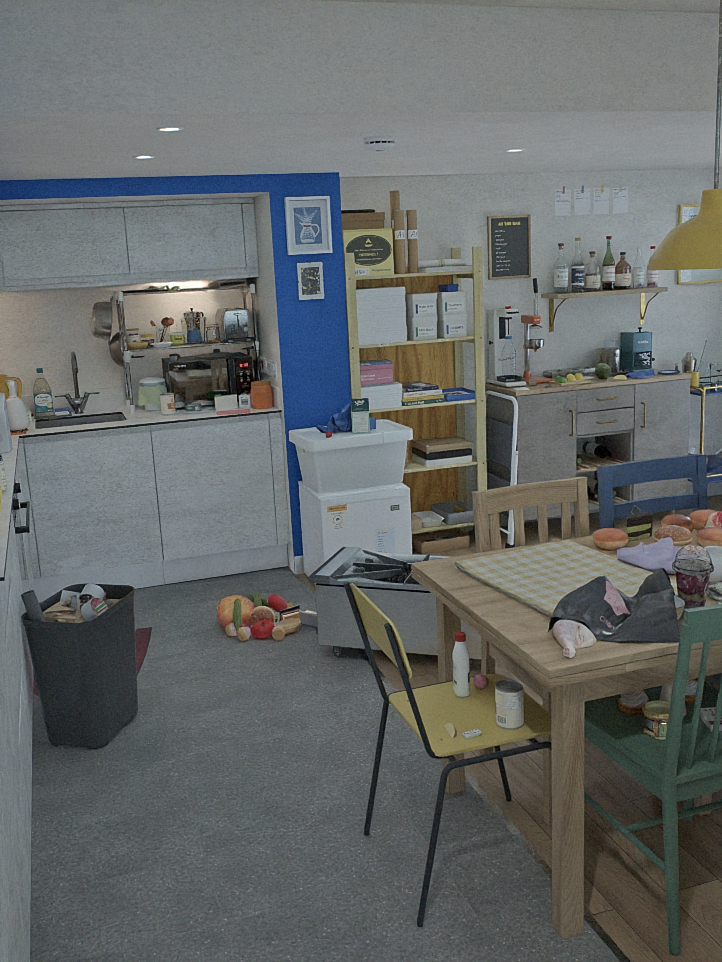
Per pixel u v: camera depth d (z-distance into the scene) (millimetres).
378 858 2730
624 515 3248
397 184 5302
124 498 4918
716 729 2249
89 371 5374
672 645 2247
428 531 5445
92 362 5369
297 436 4827
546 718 2553
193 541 5078
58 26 2571
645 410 5538
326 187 4863
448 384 5611
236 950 2394
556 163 5003
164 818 2981
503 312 5415
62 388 5347
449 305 5240
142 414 5156
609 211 5741
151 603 4884
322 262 4933
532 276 5668
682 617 2409
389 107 2892
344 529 4750
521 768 3163
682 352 6098
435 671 3926
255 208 5107
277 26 2745
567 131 3610
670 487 5744
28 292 5193
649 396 5571
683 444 5712
